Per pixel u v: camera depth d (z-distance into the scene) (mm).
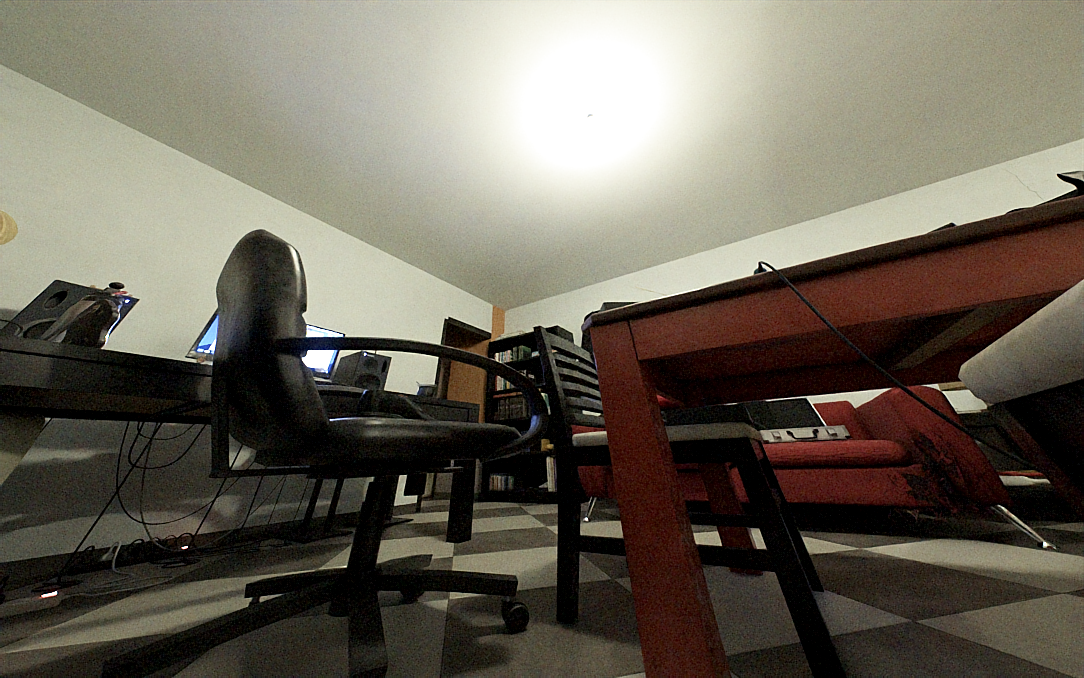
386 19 1416
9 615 822
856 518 1559
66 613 827
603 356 640
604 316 665
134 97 1672
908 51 1606
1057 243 408
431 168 2141
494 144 1996
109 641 679
